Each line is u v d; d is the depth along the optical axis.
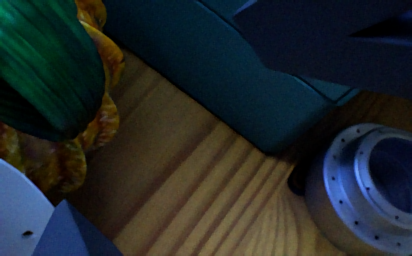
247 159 0.315
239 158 0.314
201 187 0.299
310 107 0.272
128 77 0.312
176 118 0.311
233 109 0.303
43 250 0.059
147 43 0.302
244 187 0.307
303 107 0.274
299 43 0.078
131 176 0.289
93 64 0.183
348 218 0.289
